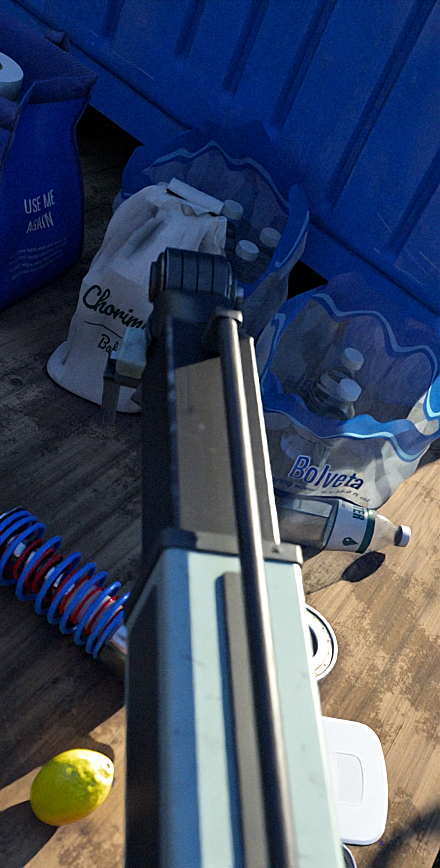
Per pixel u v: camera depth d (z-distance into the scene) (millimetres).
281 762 436
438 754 1058
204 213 1072
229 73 1288
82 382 1149
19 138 1086
